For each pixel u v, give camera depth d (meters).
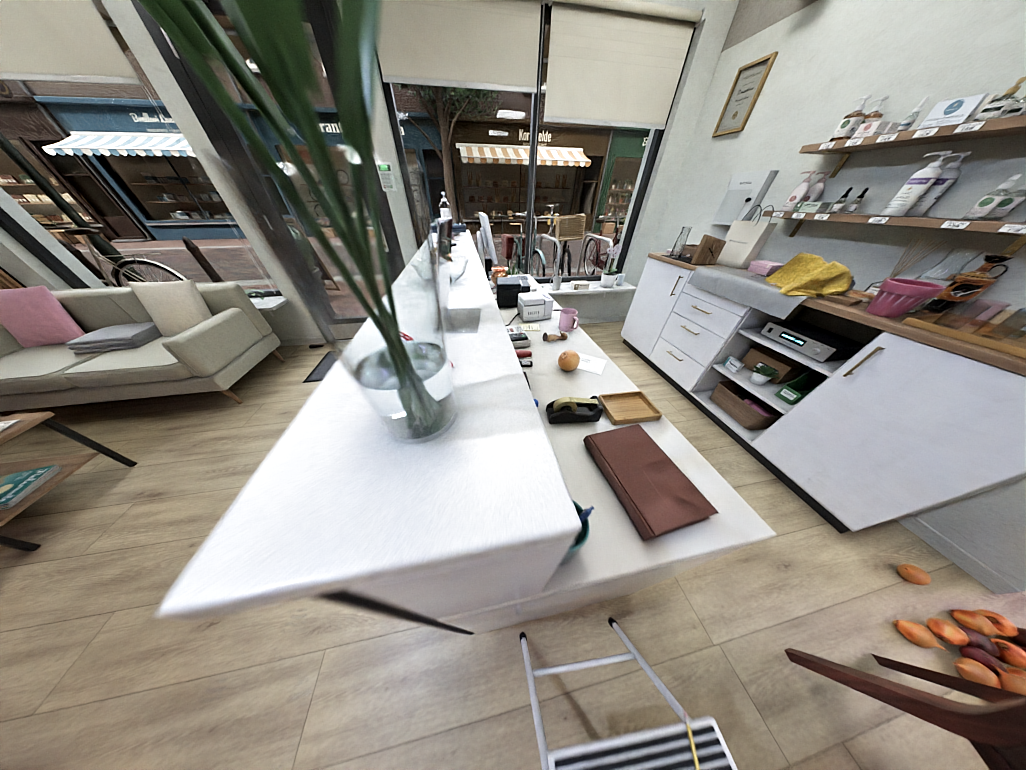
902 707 0.552
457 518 0.162
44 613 0.853
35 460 1.178
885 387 0.904
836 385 1.031
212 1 1.207
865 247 1.159
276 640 0.818
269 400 1.793
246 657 0.785
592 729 0.687
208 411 1.693
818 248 1.316
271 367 2.140
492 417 0.237
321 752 0.650
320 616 0.868
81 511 1.140
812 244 1.337
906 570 0.951
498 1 1.360
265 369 2.114
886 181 1.079
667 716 0.705
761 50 1.450
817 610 0.893
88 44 1.202
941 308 0.932
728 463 1.400
